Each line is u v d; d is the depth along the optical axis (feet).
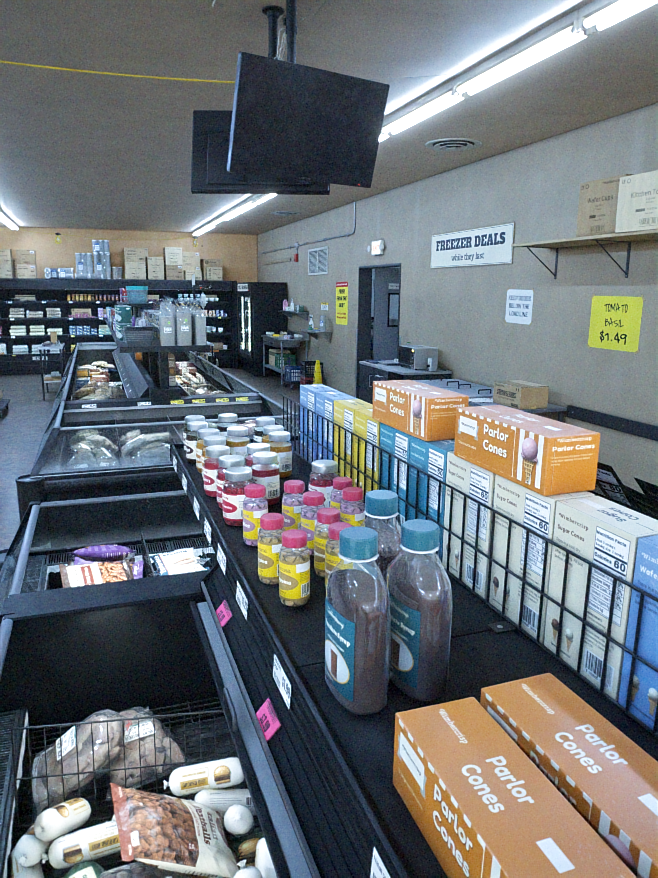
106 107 16.416
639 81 13.877
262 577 3.388
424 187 26.421
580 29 10.390
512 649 2.799
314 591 3.332
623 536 2.339
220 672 5.282
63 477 13.977
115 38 11.873
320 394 5.440
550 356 19.775
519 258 20.884
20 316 45.980
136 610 6.319
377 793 1.977
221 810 4.907
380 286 33.884
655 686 2.236
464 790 1.651
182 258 49.688
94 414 18.004
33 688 6.128
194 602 6.420
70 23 11.179
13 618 5.946
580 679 2.579
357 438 4.718
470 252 23.478
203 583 6.445
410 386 4.095
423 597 2.336
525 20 10.902
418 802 1.831
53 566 9.358
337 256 36.177
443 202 25.096
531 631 2.899
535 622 2.867
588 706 1.996
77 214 39.565
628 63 12.811
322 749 2.208
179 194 31.280
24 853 4.349
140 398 18.749
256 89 8.786
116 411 18.190
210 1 10.331
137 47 12.324
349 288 34.806
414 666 2.402
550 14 10.638
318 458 5.593
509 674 2.612
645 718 2.289
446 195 24.852
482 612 3.127
